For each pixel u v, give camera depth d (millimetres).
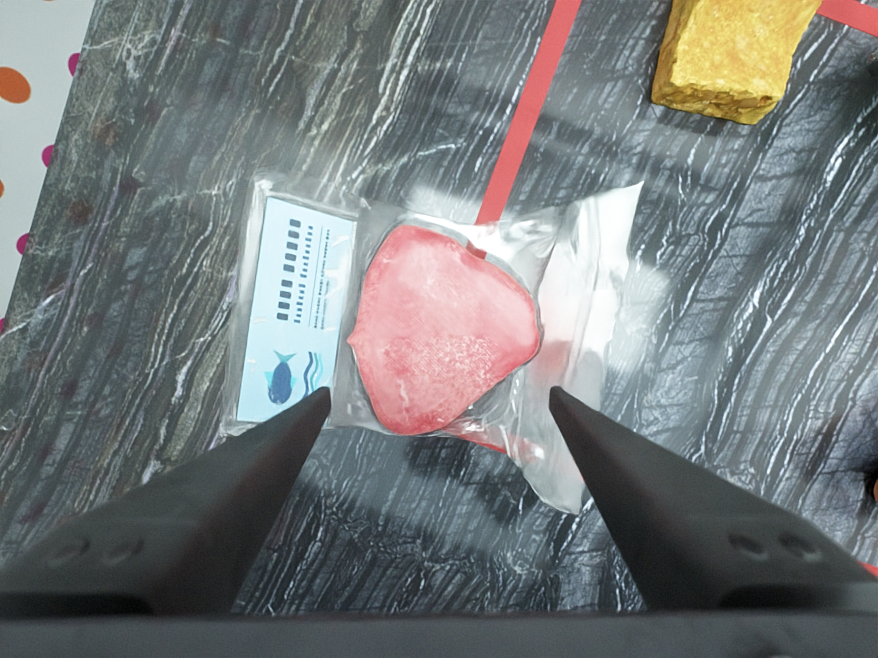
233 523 69
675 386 210
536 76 198
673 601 61
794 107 197
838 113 197
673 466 77
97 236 210
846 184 200
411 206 205
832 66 195
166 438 218
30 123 193
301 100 202
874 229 201
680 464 78
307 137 204
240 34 200
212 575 62
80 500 222
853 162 199
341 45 200
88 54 203
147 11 200
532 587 220
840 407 209
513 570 220
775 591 51
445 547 219
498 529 218
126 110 204
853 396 208
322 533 220
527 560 219
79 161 207
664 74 189
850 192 200
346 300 210
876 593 51
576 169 202
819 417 209
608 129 200
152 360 215
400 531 219
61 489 222
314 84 201
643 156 201
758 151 199
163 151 206
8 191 195
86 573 51
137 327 213
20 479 222
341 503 219
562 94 199
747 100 182
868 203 200
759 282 204
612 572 219
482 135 202
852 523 213
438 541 219
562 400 117
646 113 199
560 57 198
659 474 74
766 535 58
